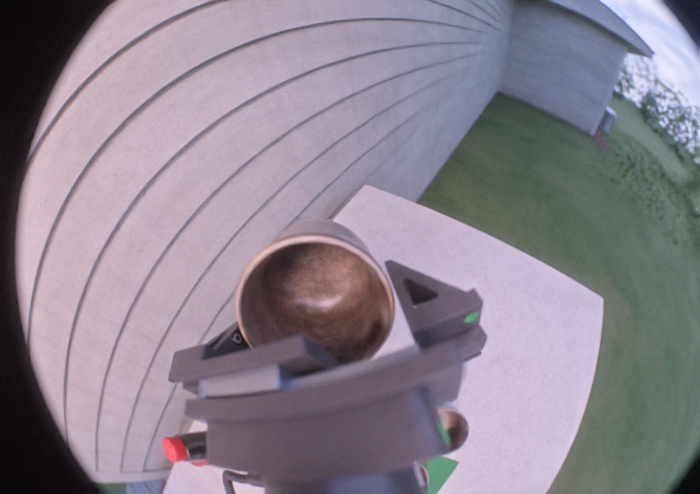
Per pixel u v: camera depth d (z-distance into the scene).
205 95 0.206
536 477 0.208
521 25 1.752
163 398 0.269
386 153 0.852
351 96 0.523
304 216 0.613
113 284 0.155
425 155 1.293
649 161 2.599
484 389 0.346
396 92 0.682
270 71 0.282
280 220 0.526
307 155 0.501
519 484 0.210
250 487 0.216
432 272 0.487
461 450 0.283
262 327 0.104
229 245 0.413
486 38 1.243
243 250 0.453
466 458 0.272
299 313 0.160
